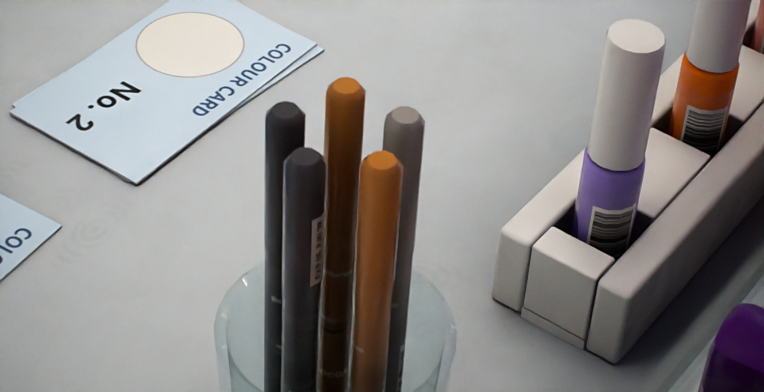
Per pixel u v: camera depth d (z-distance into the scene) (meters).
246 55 0.620
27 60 0.615
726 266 0.552
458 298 0.535
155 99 0.598
